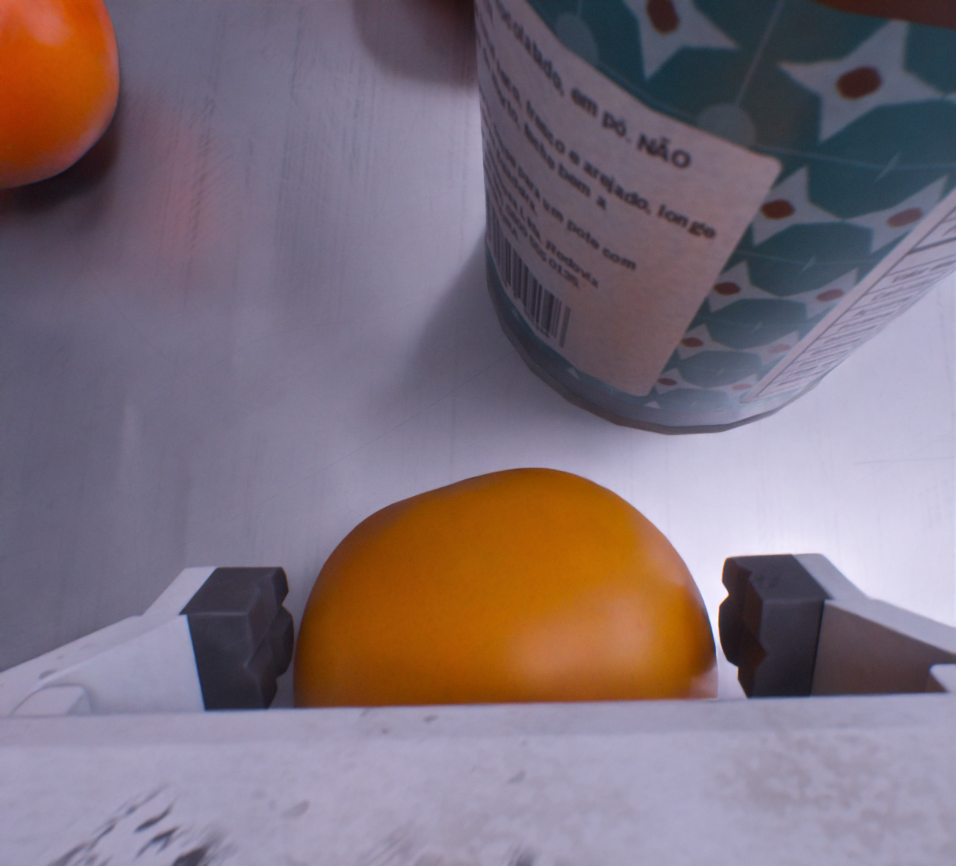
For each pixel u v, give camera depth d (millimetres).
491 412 171
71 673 83
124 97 192
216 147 188
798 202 80
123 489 167
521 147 103
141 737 60
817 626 98
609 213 96
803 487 166
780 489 166
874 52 60
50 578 162
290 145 188
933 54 59
